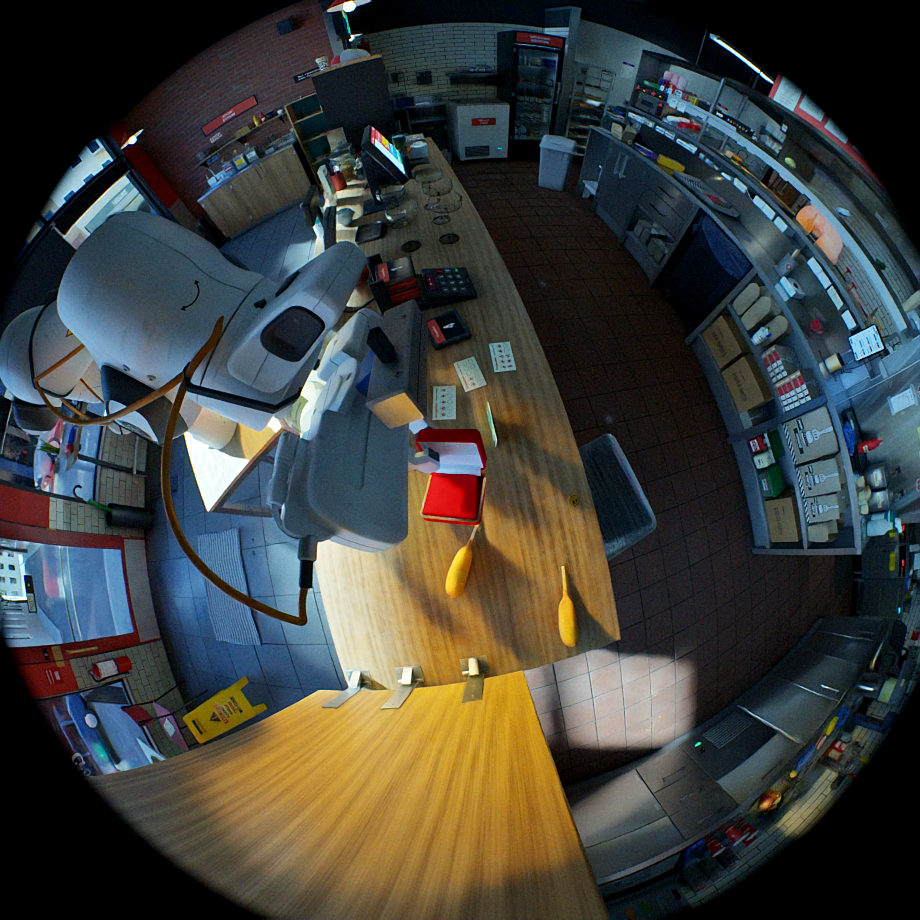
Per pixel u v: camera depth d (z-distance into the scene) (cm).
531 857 6.2
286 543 147.8
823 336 68.5
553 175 197.5
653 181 116.6
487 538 57.8
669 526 142.3
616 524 84.8
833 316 55.9
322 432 14.9
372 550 17.7
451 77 126.9
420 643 53.4
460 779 17.3
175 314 7.4
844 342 54.3
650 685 121.4
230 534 148.7
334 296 9.5
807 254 57.7
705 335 148.2
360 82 56.2
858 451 53.9
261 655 131.7
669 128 82.7
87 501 86.4
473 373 65.5
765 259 81.6
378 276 59.7
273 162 158.7
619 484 87.4
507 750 21.6
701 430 153.7
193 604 138.3
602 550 56.2
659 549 139.8
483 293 71.2
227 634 133.6
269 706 122.7
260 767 15.0
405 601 55.5
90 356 10.1
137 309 5.7
